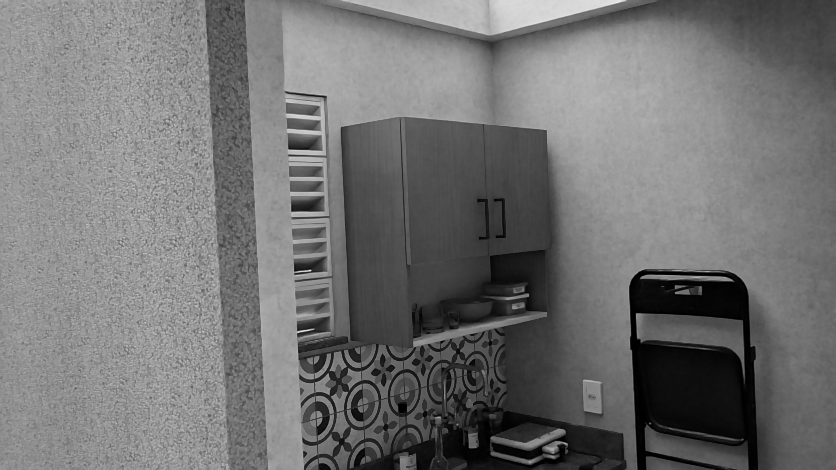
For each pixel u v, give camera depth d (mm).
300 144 2410
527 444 2672
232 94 969
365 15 2534
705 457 2505
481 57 2995
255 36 996
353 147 2405
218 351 963
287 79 2293
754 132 2338
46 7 1311
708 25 2421
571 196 2818
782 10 2262
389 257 2314
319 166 2400
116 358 1184
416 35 2718
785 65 2264
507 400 3085
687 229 2507
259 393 995
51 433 1405
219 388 966
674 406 2546
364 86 2528
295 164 2330
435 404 2758
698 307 2447
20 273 1479
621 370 2709
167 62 1017
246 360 980
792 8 2242
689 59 2471
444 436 2775
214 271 960
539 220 2754
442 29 2796
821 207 2215
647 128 2588
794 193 2265
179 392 1043
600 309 2756
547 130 2878
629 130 2636
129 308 1141
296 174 2387
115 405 1196
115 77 1133
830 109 2184
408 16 2592
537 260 2837
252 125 991
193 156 982
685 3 2471
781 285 2306
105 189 1179
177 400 1048
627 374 2693
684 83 2488
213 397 978
